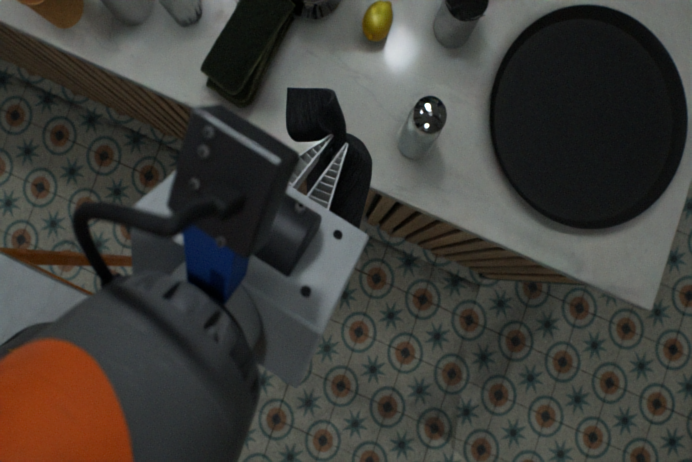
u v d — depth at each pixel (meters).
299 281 0.240
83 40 0.786
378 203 1.109
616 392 1.665
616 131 0.775
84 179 1.702
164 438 0.153
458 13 0.722
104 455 0.136
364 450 1.654
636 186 0.771
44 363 0.151
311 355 0.239
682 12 0.790
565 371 1.669
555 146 0.774
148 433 0.149
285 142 0.778
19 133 1.710
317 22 0.788
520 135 0.775
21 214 1.695
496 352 1.672
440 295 1.682
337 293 0.244
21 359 0.154
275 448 1.654
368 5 0.790
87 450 0.134
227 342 0.190
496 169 0.776
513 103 0.778
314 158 0.355
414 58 0.785
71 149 1.707
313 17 0.779
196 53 0.785
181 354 0.171
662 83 0.780
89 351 0.157
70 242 1.690
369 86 0.783
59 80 1.469
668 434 1.658
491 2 0.790
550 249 0.769
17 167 1.704
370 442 1.655
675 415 1.661
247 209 0.171
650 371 1.669
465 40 0.768
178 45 0.786
